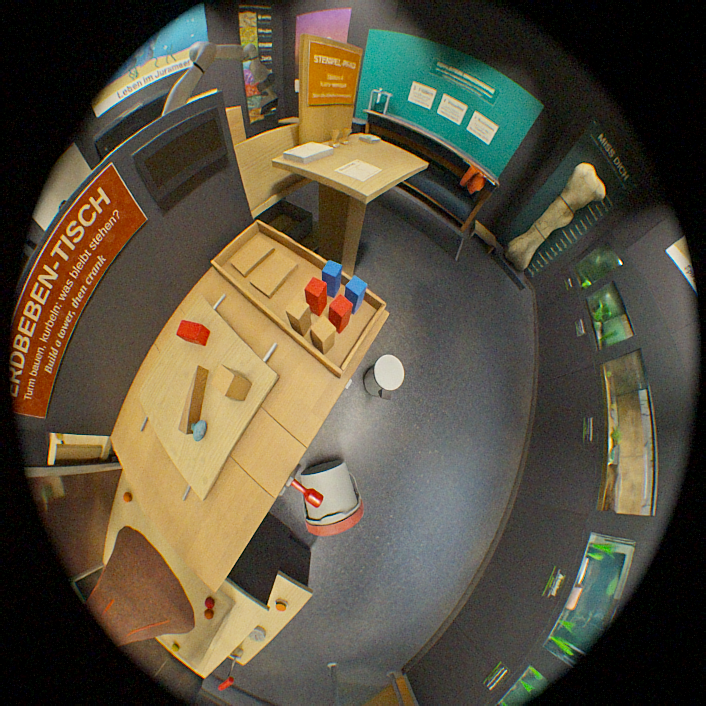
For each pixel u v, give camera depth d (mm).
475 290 1613
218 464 288
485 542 921
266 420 363
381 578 783
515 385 1388
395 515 936
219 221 370
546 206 1087
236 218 418
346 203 614
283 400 382
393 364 908
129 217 130
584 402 732
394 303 1352
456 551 887
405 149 1741
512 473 1130
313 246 1114
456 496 1019
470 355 1359
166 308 343
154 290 281
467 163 1135
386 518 924
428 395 1194
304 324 393
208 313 371
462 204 1644
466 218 1747
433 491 1012
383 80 994
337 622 617
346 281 465
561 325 1255
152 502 222
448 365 1289
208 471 278
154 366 302
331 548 818
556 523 522
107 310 160
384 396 872
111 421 219
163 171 141
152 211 177
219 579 212
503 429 1231
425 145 1317
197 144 165
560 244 1224
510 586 503
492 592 577
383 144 543
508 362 1443
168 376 307
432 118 1199
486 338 1455
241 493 305
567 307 1204
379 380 875
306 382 402
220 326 369
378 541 870
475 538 929
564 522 468
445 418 1169
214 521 266
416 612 690
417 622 652
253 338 407
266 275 443
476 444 1153
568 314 1171
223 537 259
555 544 432
